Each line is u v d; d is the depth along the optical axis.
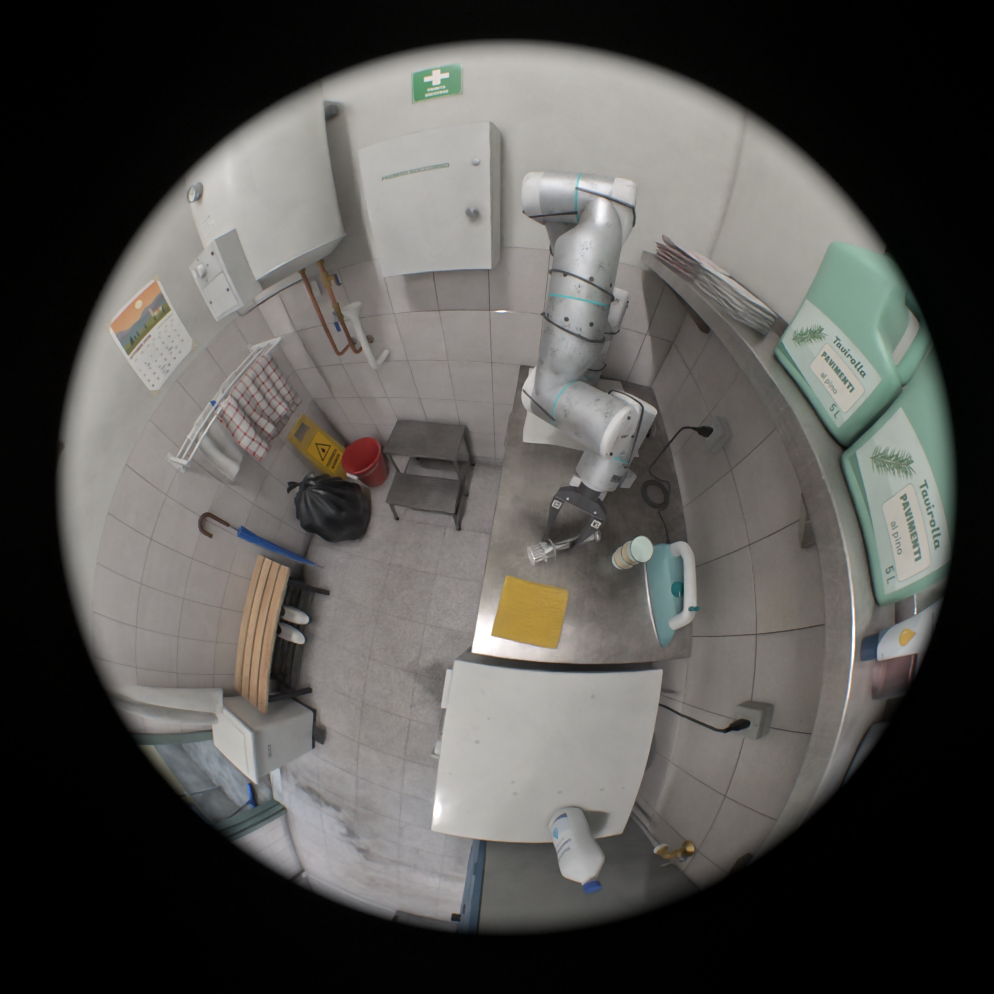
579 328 0.337
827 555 0.107
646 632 0.546
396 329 0.927
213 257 0.164
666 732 0.446
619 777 0.351
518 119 0.199
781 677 0.209
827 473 0.121
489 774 0.378
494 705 0.478
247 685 0.641
